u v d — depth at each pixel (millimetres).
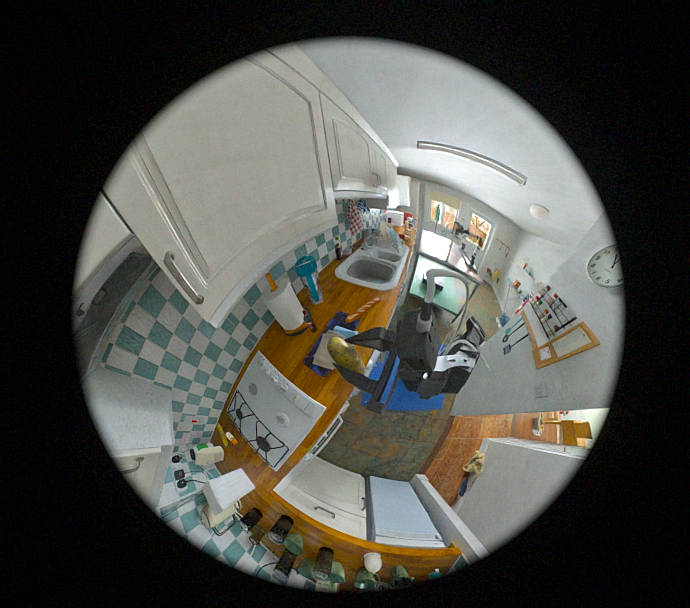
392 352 174
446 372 491
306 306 755
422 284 1755
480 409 358
